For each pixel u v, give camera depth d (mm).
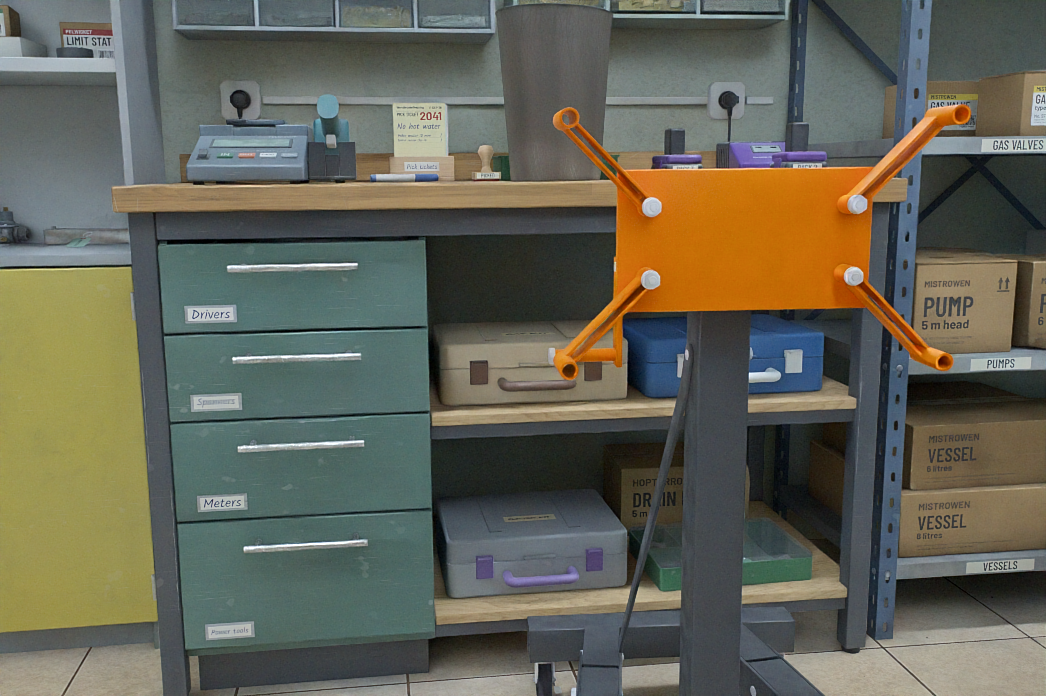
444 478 2357
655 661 1893
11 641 1952
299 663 1819
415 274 1668
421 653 1848
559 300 2322
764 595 1873
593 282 2326
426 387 1703
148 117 1991
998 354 1921
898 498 1927
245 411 1668
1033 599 2156
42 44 2010
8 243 2038
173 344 1634
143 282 1620
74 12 2054
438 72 2198
